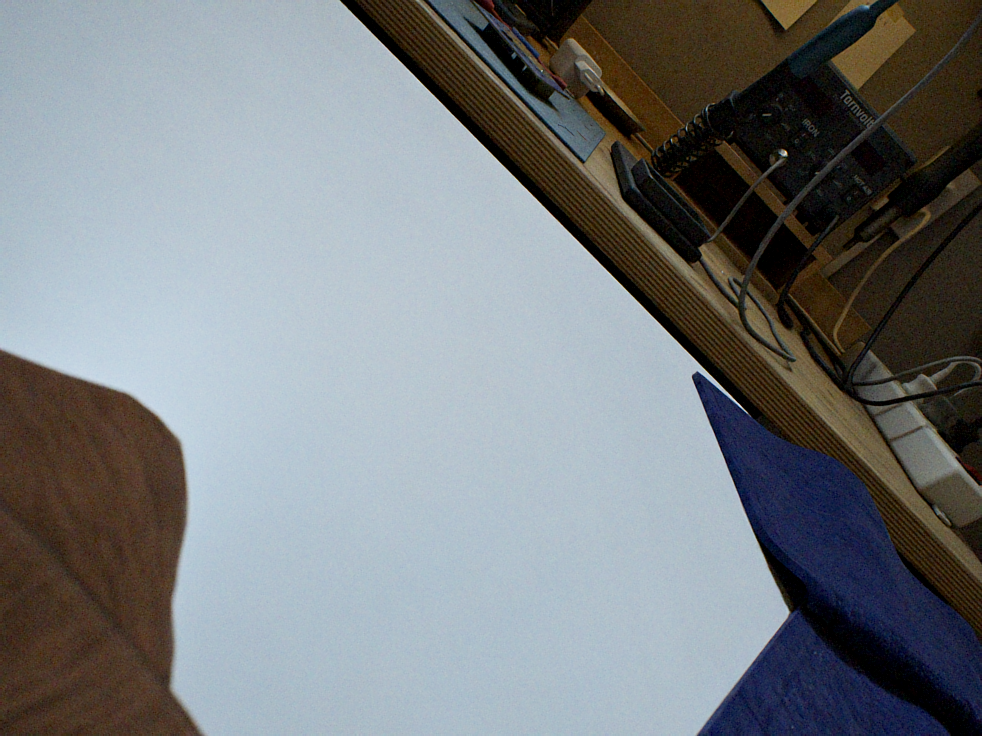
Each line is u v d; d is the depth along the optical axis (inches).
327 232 7.91
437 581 5.46
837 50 18.36
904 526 20.35
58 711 2.42
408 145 12.01
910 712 9.79
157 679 2.78
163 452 3.65
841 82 27.10
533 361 9.71
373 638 4.67
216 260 6.13
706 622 8.26
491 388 8.27
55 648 2.58
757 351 19.08
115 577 3.01
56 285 4.71
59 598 2.70
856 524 14.44
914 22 34.61
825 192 28.67
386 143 11.28
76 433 3.39
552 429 8.72
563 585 6.66
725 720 6.82
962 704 10.05
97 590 2.93
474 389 7.95
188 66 8.15
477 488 6.69
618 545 7.96
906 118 36.46
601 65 37.50
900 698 10.08
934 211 37.45
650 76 38.19
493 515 6.59
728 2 35.93
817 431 19.66
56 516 3.05
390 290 8.08
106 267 5.15
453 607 5.40
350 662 4.42
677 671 7.10
